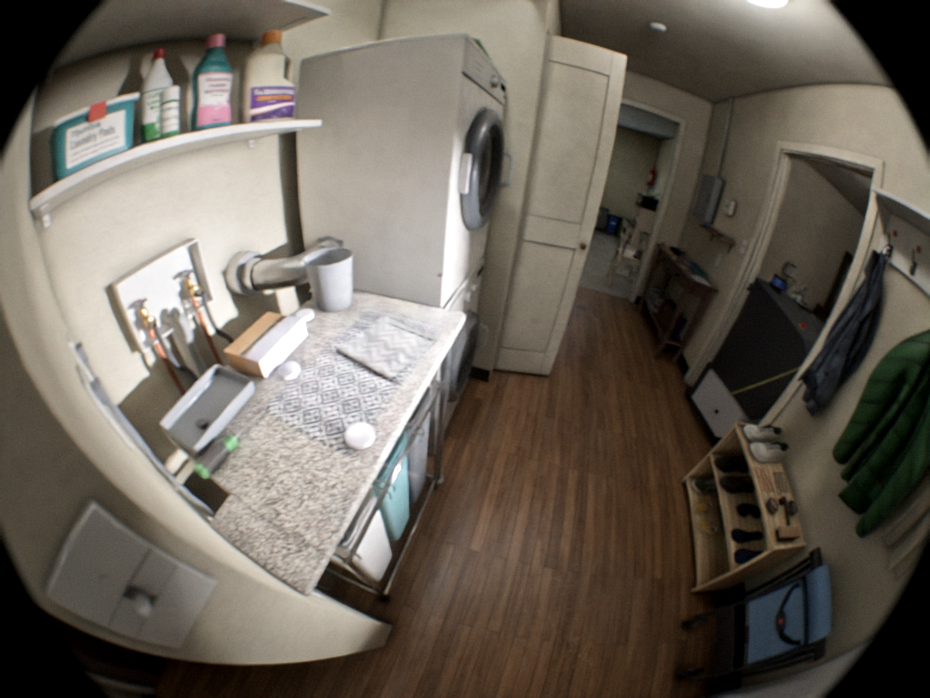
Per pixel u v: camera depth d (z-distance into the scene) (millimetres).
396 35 929
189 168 513
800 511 641
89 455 51
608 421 1793
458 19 837
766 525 650
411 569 1033
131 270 436
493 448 1583
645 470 1494
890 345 313
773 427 972
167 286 573
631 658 677
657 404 1943
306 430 498
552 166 1295
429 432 1402
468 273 1275
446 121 653
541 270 1639
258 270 785
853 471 385
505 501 1336
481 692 619
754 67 712
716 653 472
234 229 763
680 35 873
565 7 1051
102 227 316
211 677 369
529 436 1666
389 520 844
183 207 548
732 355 1563
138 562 60
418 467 1018
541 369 2054
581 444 1639
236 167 673
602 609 894
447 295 1021
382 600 878
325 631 286
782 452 846
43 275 116
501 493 1370
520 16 774
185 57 290
